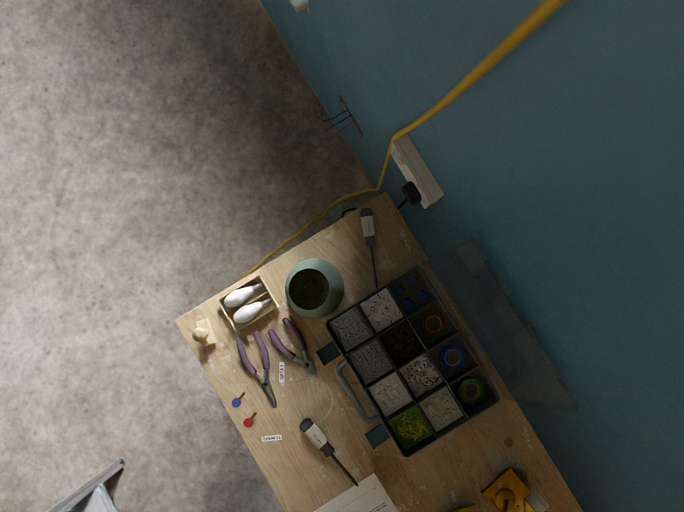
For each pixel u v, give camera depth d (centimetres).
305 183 200.2
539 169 54.4
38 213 202.7
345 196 198.3
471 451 115.1
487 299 116.8
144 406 197.6
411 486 115.0
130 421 197.5
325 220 199.2
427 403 113.7
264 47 203.5
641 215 41.7
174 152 202.4
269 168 200.9
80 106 204.4
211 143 202.1
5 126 204.9
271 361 117.4
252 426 116.8
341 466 114.4
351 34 96.1
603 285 55.7
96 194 202.4
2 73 206.1
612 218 46.1
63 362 199.4
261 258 199.2
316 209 199.5
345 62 115.2
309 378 117.0
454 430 115.4
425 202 102.7
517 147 56.4
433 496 114.8
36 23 206.7
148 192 201.8
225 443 196.0
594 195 46.8
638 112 35.1
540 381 113.3
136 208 201.7
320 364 117.0
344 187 199.7
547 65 42.1
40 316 200.6
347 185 199.7
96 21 206.0
